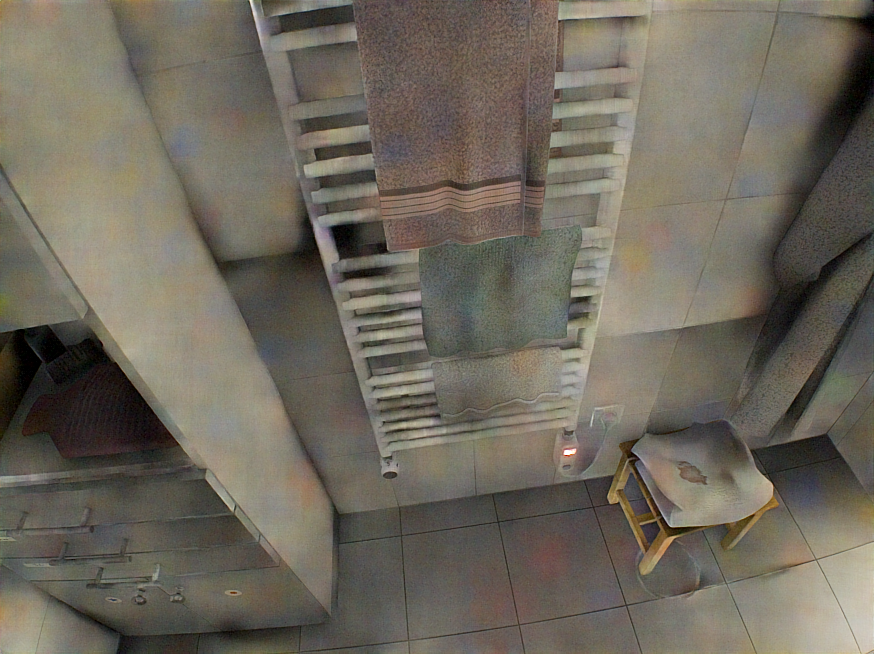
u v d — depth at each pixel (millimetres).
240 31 620
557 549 1421
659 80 724
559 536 1449
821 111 776
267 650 1273
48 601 1065
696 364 1225
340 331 1013
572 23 658
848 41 689
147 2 576
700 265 996
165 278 671
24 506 728
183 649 1279
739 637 1187
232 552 895
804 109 772
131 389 762
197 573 957
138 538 828
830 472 1491
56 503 728
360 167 686
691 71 717
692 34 678
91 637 1185
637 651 1199
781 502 1443
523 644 1243
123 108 596
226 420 814
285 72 594
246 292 919
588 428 1369
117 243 562
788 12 659
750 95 750
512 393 1068
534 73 602
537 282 862
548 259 829
